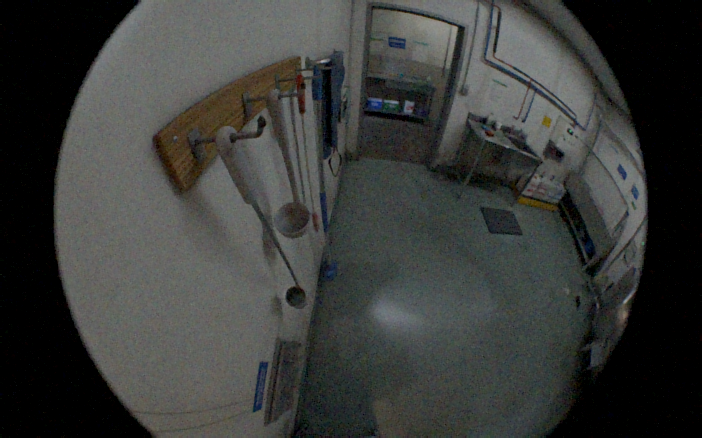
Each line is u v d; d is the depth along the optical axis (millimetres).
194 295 233
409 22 2410
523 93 1504
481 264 1734
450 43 2560
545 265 1665
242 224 394
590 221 1419
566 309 1184
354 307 1474
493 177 2574
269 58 354
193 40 130
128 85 67
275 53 371
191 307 220
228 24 176
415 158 2871
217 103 225
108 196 81
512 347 1110
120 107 69
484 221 2119
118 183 95
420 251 1835
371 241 1892
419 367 1140
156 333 130
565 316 1127
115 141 78
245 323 398
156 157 150
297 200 515
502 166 2406
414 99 3682
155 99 119
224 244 328
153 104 119
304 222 538
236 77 267
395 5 1162
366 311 1455
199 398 157
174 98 150
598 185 1381
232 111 269
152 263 152
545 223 2152
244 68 280
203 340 232
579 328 900
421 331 1339
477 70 1524
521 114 1727
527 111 1627
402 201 2258
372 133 3308
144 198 139
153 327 129
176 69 131
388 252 1819
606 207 1158
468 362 1112
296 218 545
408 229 2002
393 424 817
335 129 966
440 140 2323
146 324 117
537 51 959
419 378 1077
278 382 520
